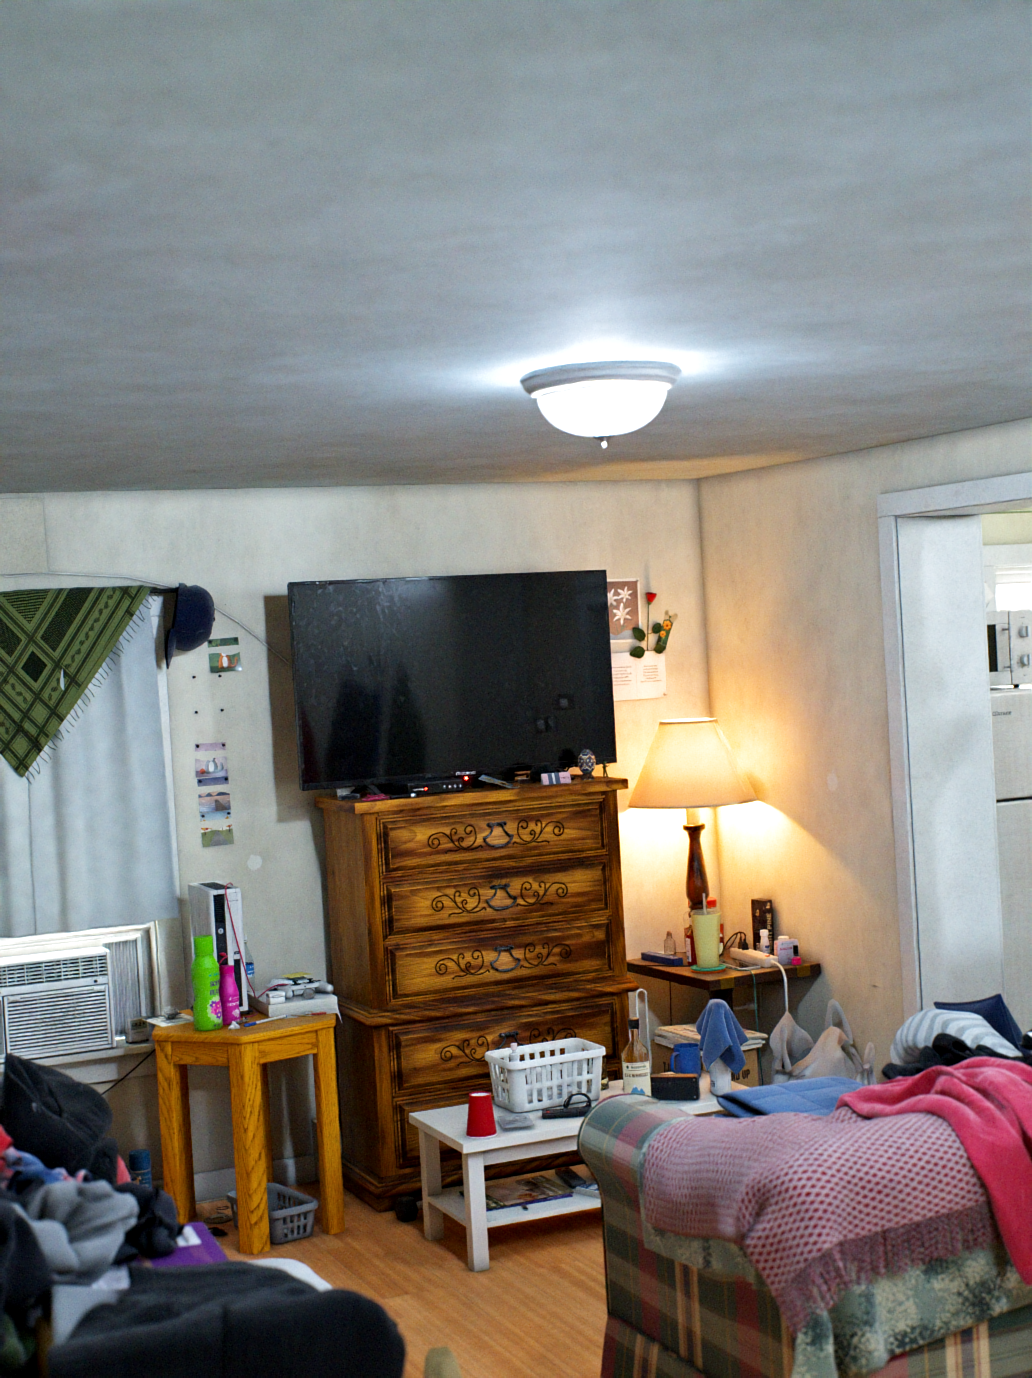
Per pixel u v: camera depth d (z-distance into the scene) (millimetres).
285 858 6312
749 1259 3523
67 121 1939
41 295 2842
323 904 6363
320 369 3741
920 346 3898
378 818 5954
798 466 6388
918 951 6000
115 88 1837
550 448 5473
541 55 1802
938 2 1721
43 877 5921
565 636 6439
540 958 6159
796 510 6413
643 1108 4253
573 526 6726
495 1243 5570
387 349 3540
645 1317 4204
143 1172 5963
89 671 5953
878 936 6170
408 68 1820
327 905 6369
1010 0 1728
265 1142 6130
